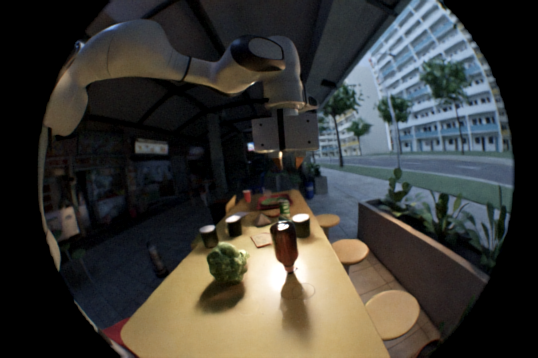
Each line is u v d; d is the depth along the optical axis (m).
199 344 0.136
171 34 1.495
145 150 4.450
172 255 1.592
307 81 3.113
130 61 0.096
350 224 2.065
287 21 1.655
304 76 3.176
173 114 4.946
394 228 0.934
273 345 0.161
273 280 0.394
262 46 0.196
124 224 2.578
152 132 5.006
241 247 0.622
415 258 0.614
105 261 0.882
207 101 5.288
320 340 0.158
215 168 6.121
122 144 3.182
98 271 0.587
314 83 3.227
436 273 0.362
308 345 0.151
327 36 1.517
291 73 0.259
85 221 1.404
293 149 0.298
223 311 0.263
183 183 7.862
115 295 0.457
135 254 1.393
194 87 3.943
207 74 0.260
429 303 0.286
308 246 0.569
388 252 0.976
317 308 0.257
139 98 2.859
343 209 2.734
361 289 0.839
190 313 0.232
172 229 2.548
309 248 0.553
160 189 6.497
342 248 0.915
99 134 2.064
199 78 0.252
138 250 1.529
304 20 1.560
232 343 0.161
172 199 6.097
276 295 0.327
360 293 0.801
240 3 1.231
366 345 0.103
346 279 0.335
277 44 0.210
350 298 0.259
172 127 5.803
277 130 0.294
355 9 0.835
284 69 0.249
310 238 0.632
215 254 0.372
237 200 4.776
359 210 1.618
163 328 0.143
